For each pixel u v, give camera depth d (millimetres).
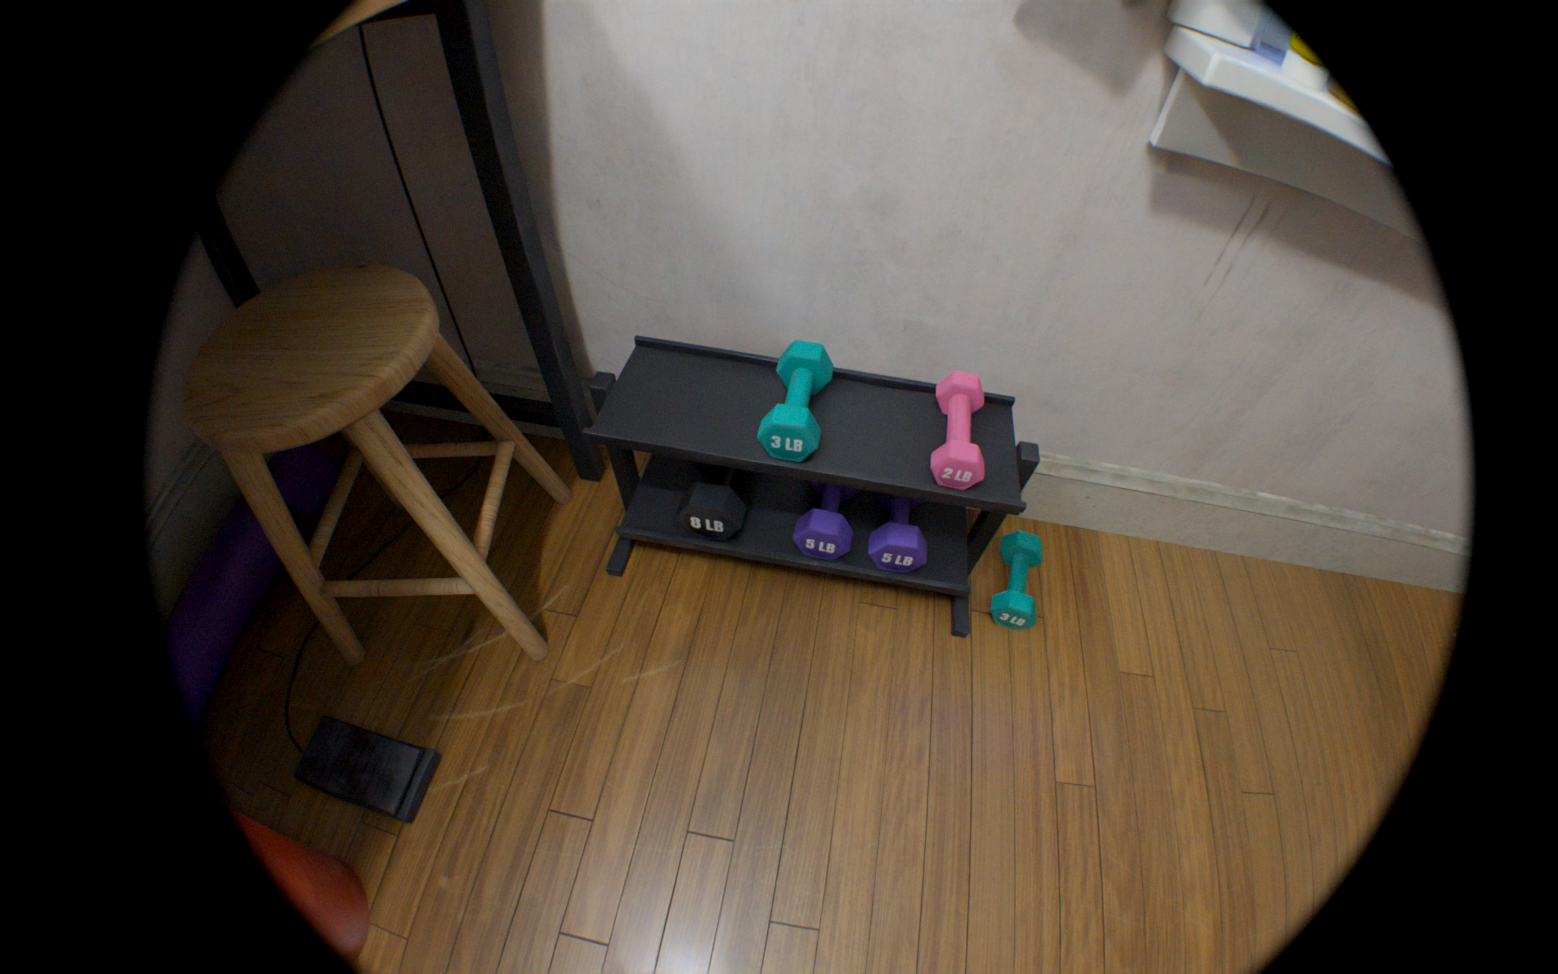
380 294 533
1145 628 874
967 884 645
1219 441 803
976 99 523
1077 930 616
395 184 673
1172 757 750
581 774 688
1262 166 497
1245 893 638
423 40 529
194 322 717
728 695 765
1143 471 874
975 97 522
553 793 670
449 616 796
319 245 761
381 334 496
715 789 692
